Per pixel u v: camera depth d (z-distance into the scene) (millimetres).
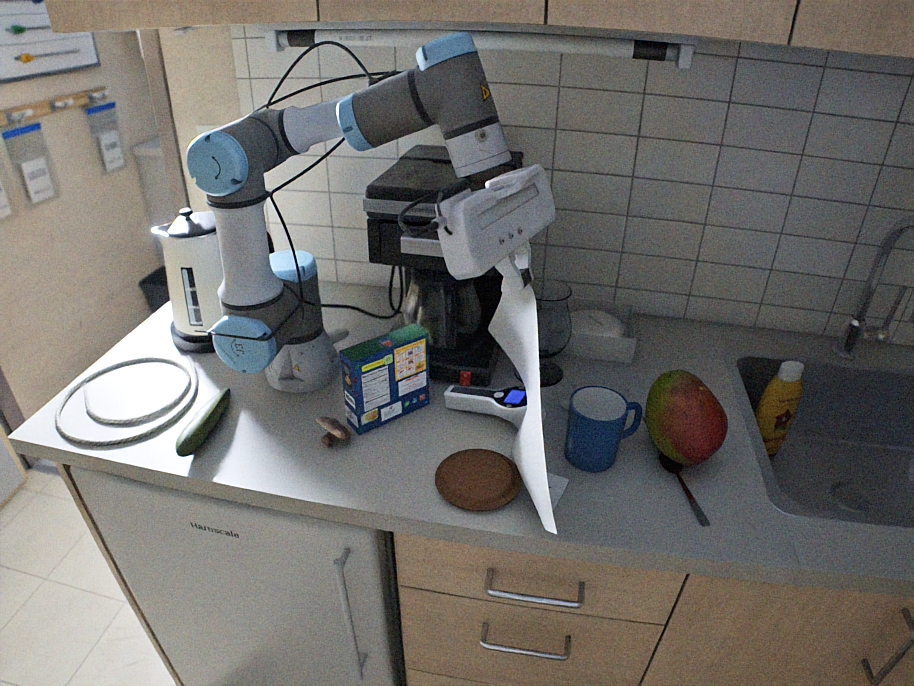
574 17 678
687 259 1119
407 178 863
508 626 869
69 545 1758
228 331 770
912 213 980
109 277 2439
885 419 1076
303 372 942
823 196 1001
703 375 1015
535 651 831
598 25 678
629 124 1010
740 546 696
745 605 751
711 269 1120
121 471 815
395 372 860
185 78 1118
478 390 904
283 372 945
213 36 1064
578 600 755
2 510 1862
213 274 1003
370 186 833
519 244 641
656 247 1119
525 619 851
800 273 1085
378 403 865
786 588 721
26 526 1811
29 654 1439
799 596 725
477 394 895
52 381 2178
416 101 584
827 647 772
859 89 897
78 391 942
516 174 645
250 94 1106
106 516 954
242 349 782
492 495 748
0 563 1680
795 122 947
